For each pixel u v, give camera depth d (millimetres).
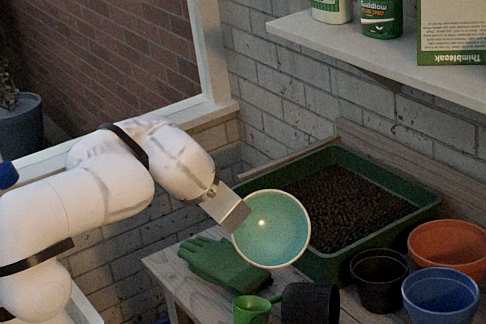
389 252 1419
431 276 1337
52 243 897
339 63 1776
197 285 1534
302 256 1485
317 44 1465
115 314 2347
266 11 1971
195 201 1069
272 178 1714
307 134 2011
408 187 1609
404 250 1528
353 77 1748
